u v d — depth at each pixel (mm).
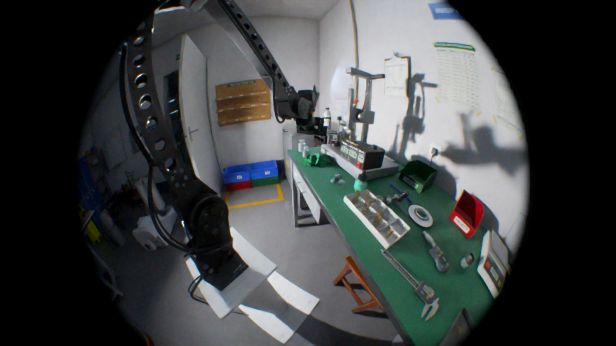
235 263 190
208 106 1366
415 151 645
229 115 1549
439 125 425
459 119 281
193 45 510
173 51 590
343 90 1228
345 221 359
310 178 573
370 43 618
